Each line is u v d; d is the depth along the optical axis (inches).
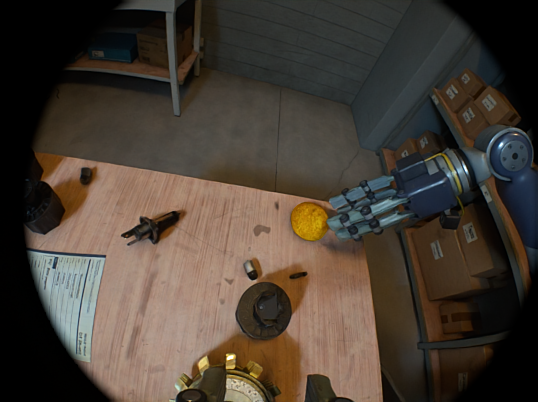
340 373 12.30
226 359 9.96
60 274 10.69
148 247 12.98
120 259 12.18
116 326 10.51
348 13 60.58
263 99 75.52
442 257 47.46
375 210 12.43
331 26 64.16
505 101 37.92
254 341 12.07
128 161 50.48
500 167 9.52
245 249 14.58
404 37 58.51
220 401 4.18
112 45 51.84
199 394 3.79
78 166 14.07
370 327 14.16
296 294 14.02
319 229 15.42
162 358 10.44
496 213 35.78
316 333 13.14
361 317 14.35
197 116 63.46
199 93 68.70
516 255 30.80
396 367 43.41
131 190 14.39
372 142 74.10
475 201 72.90
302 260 15.27
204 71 75.27
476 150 10.40
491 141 9.53
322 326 13.44
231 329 12.07
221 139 61.48
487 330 53.74
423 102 58.15
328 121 79.17
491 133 9.84
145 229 12.23
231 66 76.11
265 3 59.15
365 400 11.80
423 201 11.29
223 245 14.32
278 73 78.22
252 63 75.17
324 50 70.72
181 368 10.46
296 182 61.06
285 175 61.24
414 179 11.72
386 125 67.86
